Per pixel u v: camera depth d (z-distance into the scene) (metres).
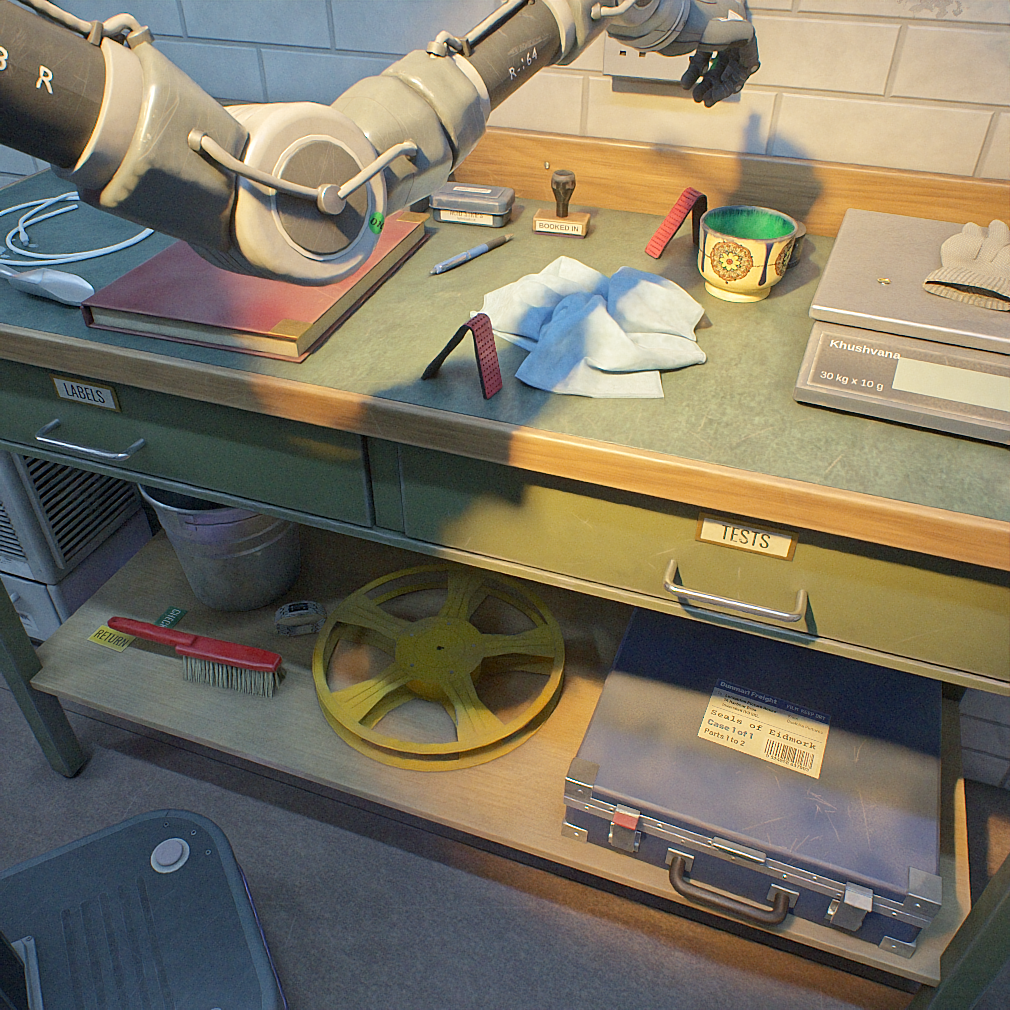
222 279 0.882
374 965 1.260
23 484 1.434
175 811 1.183
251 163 0.446
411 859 1.387
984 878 1.364
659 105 1.042
